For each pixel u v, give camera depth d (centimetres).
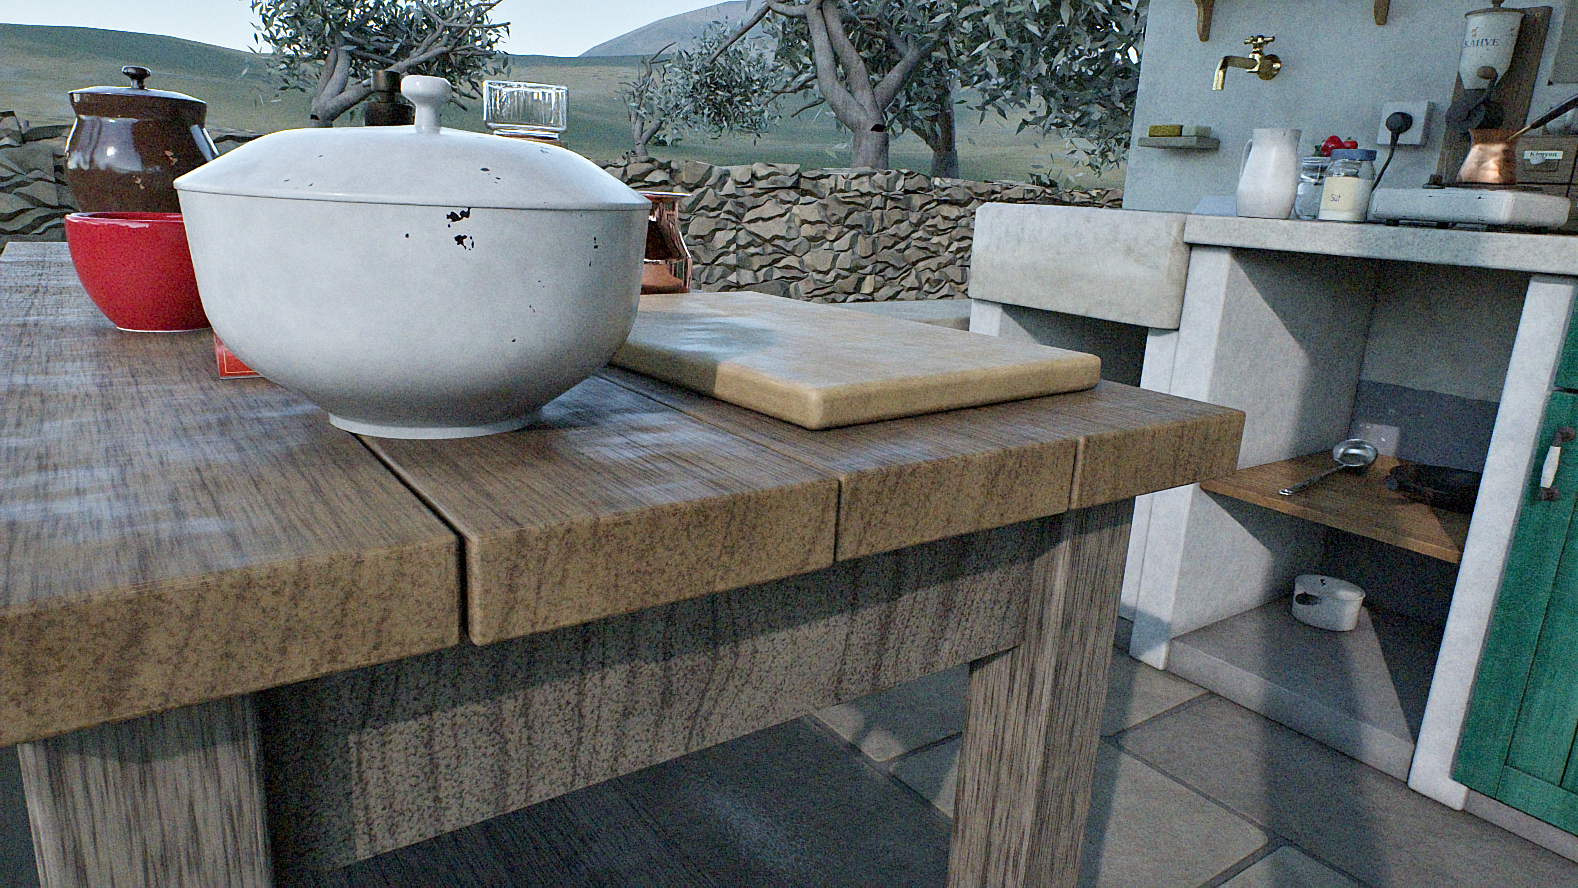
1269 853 142.9
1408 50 201.2
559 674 41.7
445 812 40.1
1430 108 197.4
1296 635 198.9
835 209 777.1
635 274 44.1
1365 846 145.0
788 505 38.9
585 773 43.6
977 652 57.8
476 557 31.9
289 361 38.2
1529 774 144.1
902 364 54.2
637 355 58.3
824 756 160.6
